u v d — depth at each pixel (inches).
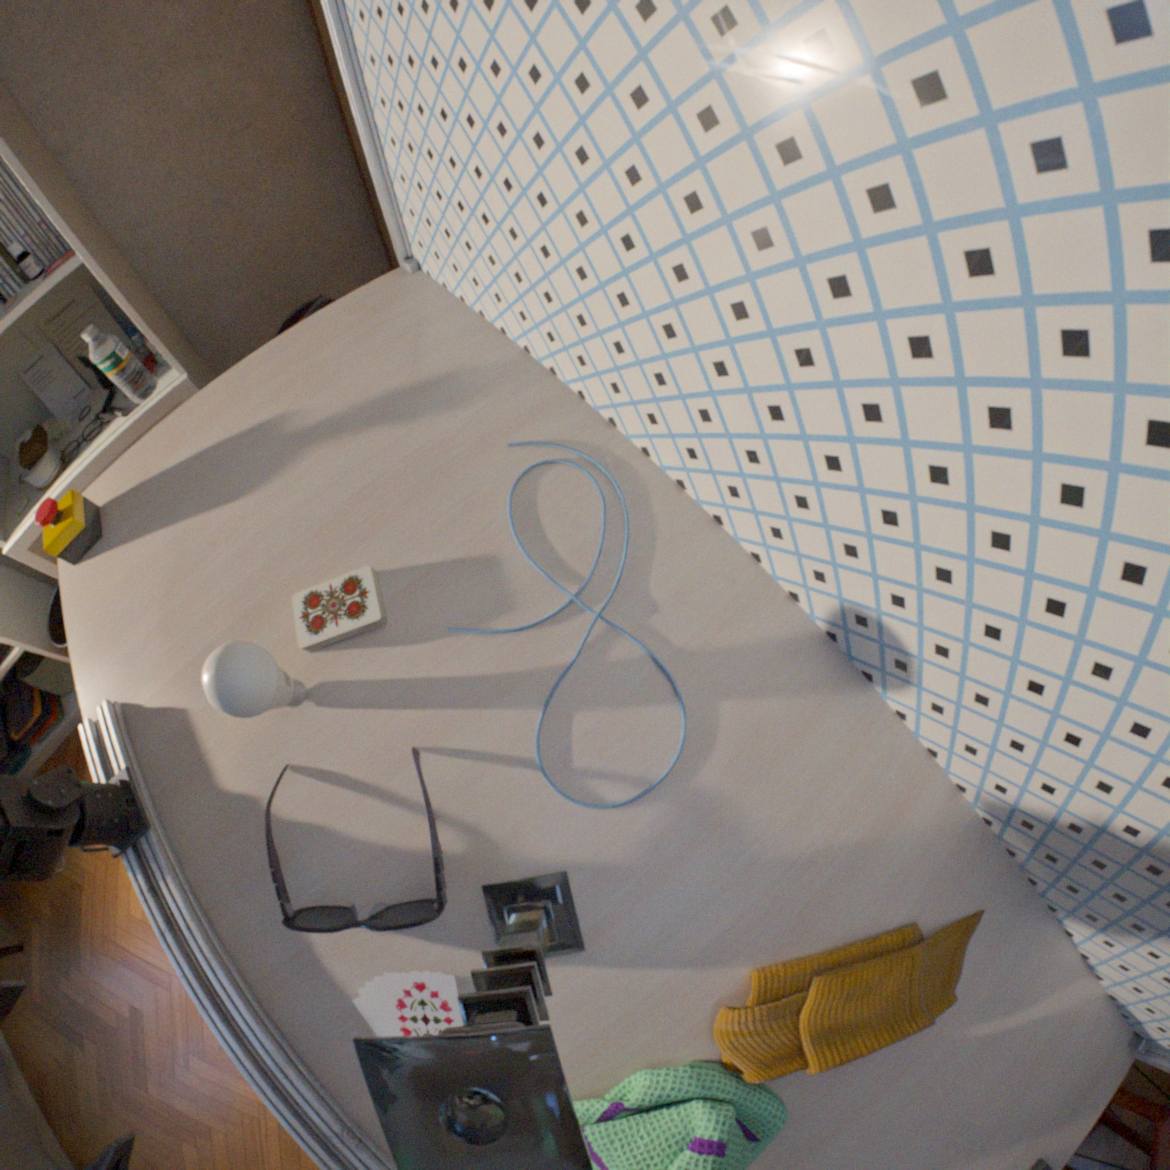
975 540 8.28
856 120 4.80
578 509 17.31
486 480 17.79
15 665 35.28
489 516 17.20
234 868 12.17
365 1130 8.71
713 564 16.52
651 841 13.09
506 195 13.22
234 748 13.78
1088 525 5.72
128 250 23.83
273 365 20.85
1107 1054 7.58
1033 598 7.57
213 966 10.08
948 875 12.08
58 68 9.89
